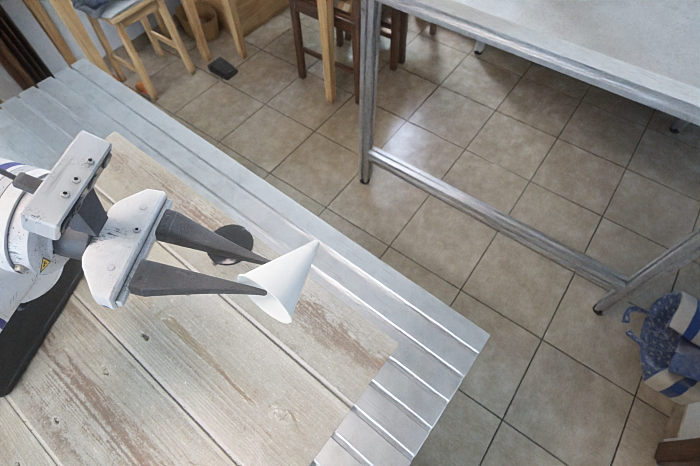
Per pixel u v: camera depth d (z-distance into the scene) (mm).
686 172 1873
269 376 693
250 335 730
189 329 736
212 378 692
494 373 1411
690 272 1610
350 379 690
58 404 671
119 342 724
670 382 1328
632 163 1902
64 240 365
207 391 681
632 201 1789
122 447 638
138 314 751
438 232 1709
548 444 1297
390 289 777
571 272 1611
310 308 756
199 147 967
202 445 639
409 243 1682
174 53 2338
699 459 1111
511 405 1358
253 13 2372
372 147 1660
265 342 723
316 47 2364
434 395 689
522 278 1598
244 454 633
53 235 305
